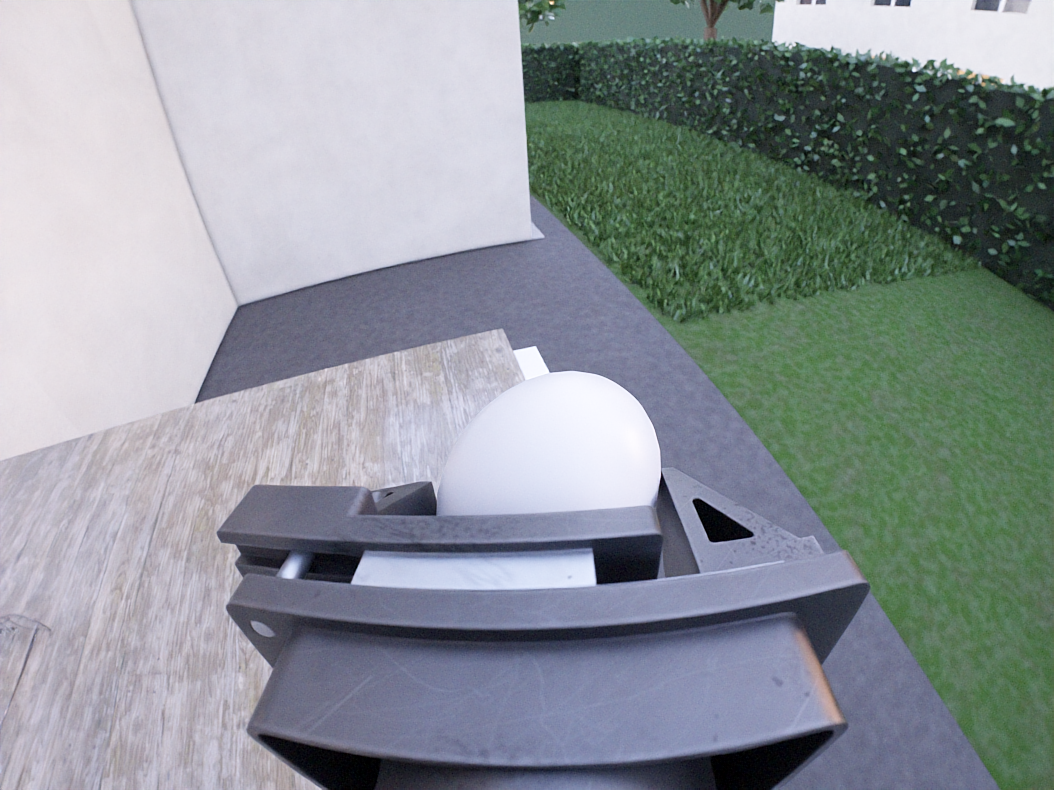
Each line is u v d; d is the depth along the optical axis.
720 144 5.398
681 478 0.119
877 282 2.273
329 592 0.060
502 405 0.120
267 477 0.418
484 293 2.258
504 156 2.334
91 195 1.092
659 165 4.209
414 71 1.888
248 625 0.060
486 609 0.057
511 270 2.437
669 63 6.052
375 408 0.490
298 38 1.598
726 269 2.339
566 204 3.221
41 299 0.862
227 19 1.415
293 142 1.939
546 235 2.798
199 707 0.239
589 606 0.056
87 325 1.068
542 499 0.101
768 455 1.360
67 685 0.229
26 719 0.199
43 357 0.858
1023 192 2.034
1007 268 2.333
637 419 0.117
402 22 1.699
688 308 2.030
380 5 1.611
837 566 0.053
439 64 1.896
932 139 2.647
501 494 0.104
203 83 1.569
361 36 1.690
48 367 0.874
